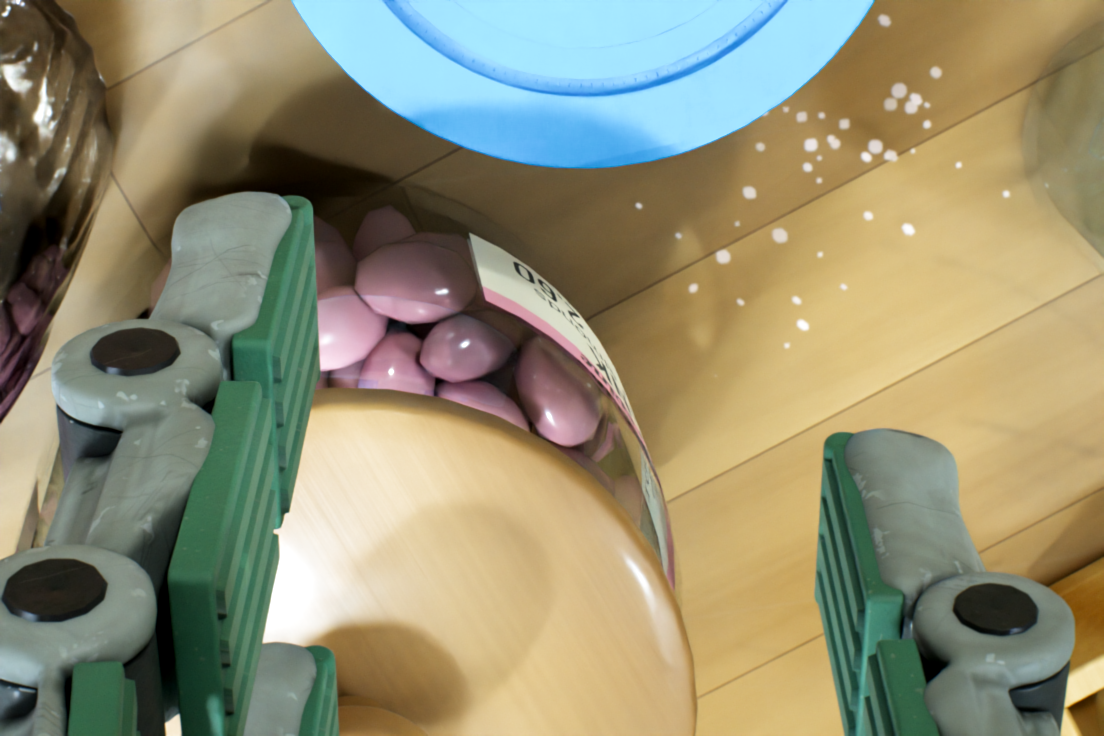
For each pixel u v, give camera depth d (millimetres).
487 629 392
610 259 505
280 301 229
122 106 490
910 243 508
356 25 403
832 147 501
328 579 388
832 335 513
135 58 487
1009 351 517
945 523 244
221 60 488
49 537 205
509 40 405
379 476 383
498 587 390
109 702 176
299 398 238
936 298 512
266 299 229
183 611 192
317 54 489
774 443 519
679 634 396
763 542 526
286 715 261
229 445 207
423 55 405
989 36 496
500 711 396
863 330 513
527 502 386
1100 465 526
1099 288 514
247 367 223
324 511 384
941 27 495
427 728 396
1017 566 531
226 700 196
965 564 238
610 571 390
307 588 388
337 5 402
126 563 190
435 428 383
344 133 494
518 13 403
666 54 407
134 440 210
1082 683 500
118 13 484
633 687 396
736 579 528
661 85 409
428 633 391
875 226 507
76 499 209
